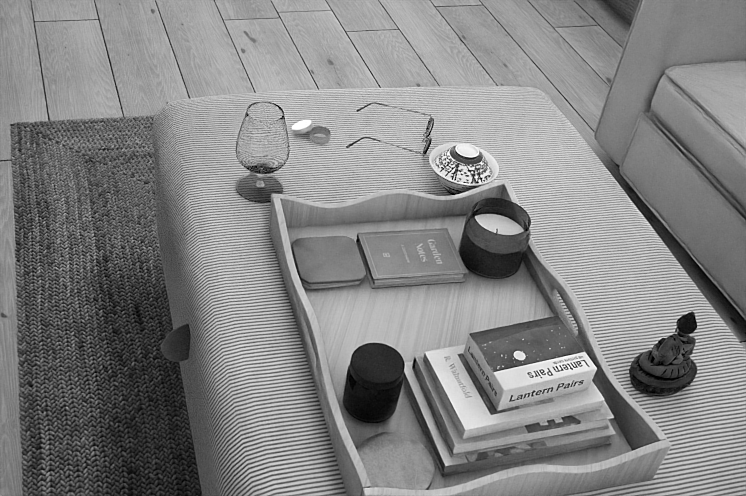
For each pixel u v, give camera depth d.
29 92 2.495
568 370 1.146
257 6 3.047
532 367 1.142
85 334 1.866
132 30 2.820
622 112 2.410
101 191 2.213
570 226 1.557
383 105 1.767
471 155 1.541
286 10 3.053
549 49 3.094
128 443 1.685
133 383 1.787
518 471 1.079
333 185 1.555
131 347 1.856
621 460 1.127
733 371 1.346
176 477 1.644
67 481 1.607
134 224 2.137
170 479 1.632
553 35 3.177
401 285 1.374
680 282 1.486
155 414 1.739
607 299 1.427
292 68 2.776
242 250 1.404
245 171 1.553
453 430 1.124
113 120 2.439
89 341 1.851
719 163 2.084
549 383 1.136
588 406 1.170
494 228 1.428
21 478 1.604
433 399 1.169
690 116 2.158
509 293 1.396
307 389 1.213
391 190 1.460
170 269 1.614
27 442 1.656
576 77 2.972
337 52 2.886
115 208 2.167
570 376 1.144
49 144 2.324
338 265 1.365
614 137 2.459
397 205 1.474
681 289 1.473
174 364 1.840
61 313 1.897
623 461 1.126
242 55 2.794
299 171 1.573
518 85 2.882
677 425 1.253
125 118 2.456
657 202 2.327
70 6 2.879
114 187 2.231
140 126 2.435
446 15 3.184
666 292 1.463
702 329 1.408
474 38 3.082
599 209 1.605
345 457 1.088
